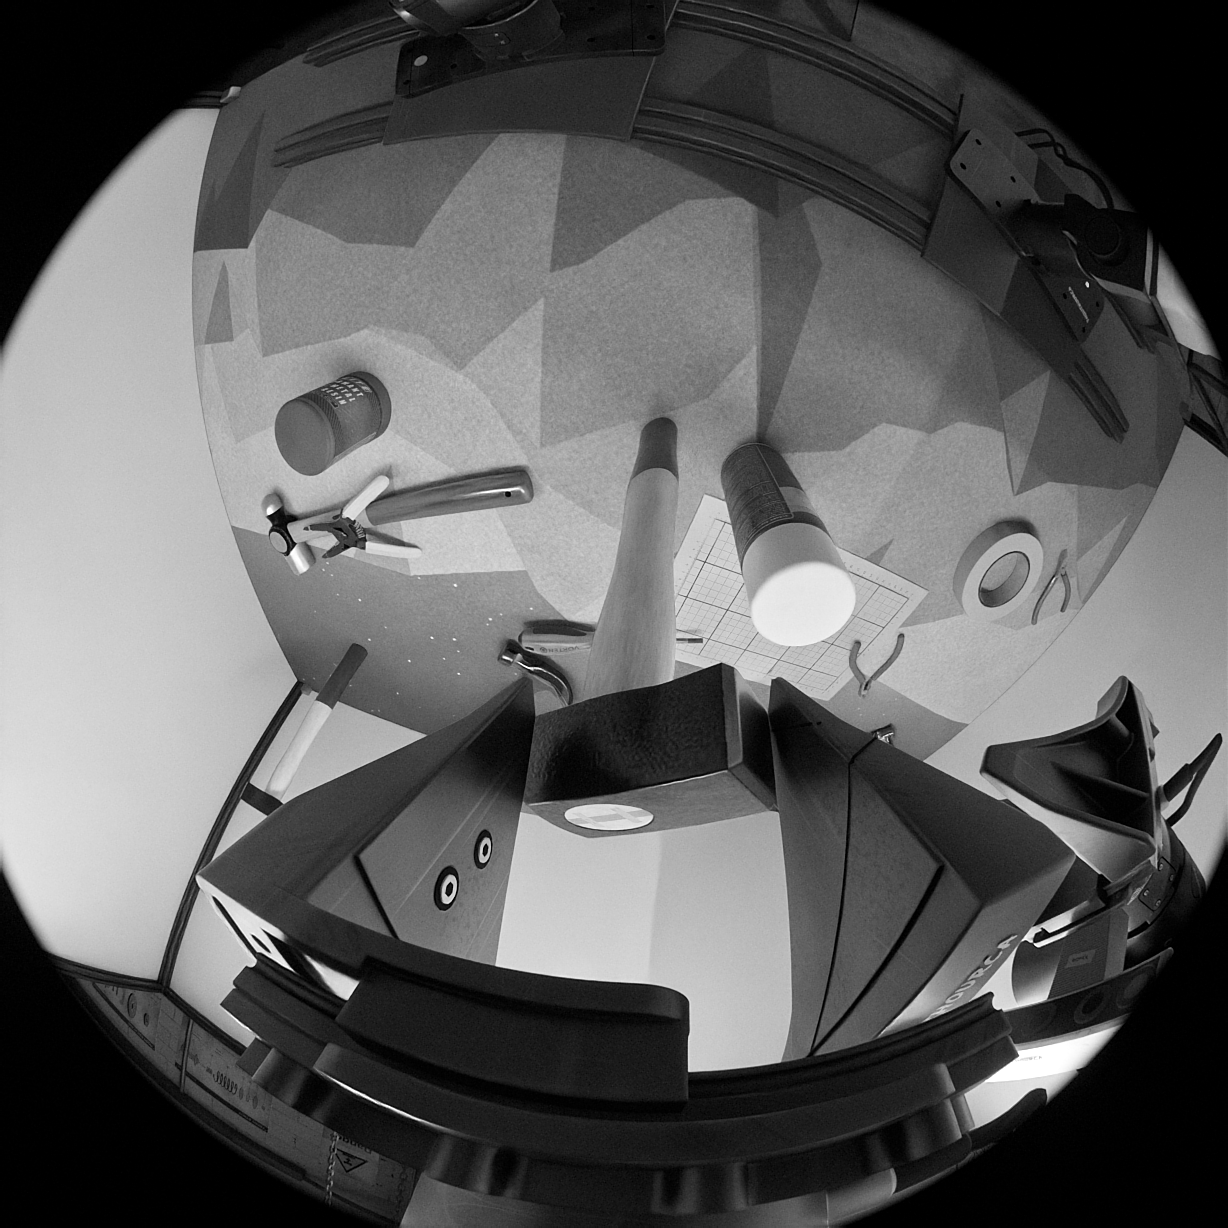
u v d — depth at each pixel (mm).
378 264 241
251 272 223
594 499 384
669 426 305
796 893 68
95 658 228
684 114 132
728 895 656
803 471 333
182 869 351
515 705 92
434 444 362
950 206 122
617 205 208
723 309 255
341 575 501
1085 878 51
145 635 321
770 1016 468
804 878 66
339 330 283
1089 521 265
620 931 578
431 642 565
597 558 430
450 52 78
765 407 302
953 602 390
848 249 198
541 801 95
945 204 123
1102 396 158
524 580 463
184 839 374
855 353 254
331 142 128
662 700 94
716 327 265
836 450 313
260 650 603
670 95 133
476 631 533
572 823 102
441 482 390
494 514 409
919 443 288
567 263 244
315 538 433
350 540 415
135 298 139
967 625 408
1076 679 332
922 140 101
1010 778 74
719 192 190
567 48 86
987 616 364
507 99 124
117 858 208
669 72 115
